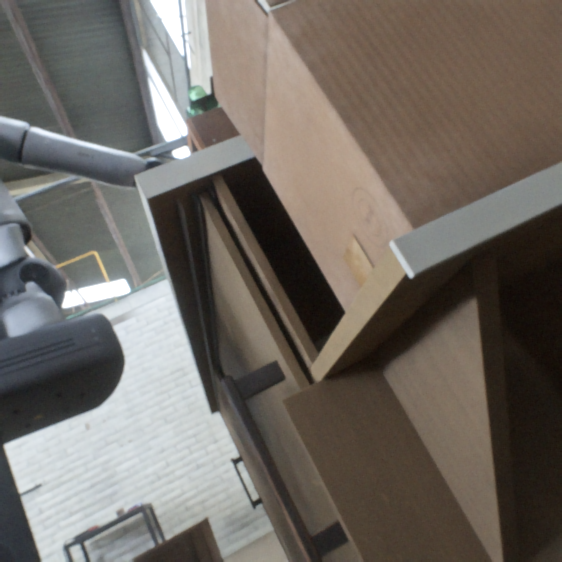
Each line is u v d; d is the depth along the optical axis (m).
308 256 0.940
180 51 3.985
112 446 6.057
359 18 0.395
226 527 5.833
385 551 0.504
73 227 8.711
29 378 0.719
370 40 0.388
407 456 0.536
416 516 0.516
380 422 0.547
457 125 0.365
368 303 0.347
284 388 0.662
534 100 0.375
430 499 0.523
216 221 0.641
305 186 0.488
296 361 0.585
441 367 0.434
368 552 0.502
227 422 2.148
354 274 0.464
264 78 0.465
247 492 2.199
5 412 0.762
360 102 0.368
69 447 6.029
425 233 0.284
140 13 4.979
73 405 0.895
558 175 0.303
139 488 5.916
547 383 0.573
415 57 0.384
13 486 0.673
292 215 0.568
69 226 8.643
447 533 0.513
